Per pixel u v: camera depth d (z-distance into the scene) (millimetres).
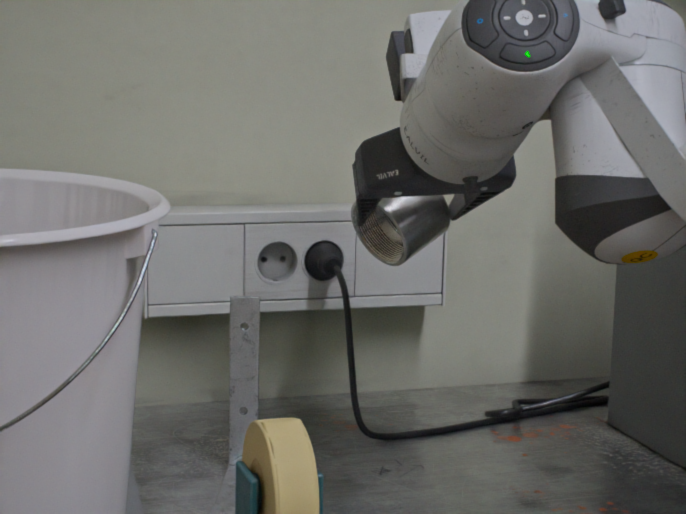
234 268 1283
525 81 816
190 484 1105
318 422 1286
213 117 1304
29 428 753
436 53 860
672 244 855
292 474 807
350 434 1251
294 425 831
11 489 756
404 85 986
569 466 1173
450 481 1127
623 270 1262
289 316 1363
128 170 1288
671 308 1183
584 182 846
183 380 1340
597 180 839
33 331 739
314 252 1298
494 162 934
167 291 1267
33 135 1255
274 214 1285
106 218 916
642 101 827
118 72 1269
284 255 1311
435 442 1233
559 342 1463
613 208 832
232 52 1299
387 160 1018
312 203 1350
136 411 1309
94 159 1276
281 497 802
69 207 936
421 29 971
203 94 1297
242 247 1282
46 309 741
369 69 1344
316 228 1301
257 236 1284
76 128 1266
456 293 1415
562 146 872
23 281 727
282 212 1288
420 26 973
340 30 1328
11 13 1230
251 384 1131
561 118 875
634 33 853
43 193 943
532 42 811
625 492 1110
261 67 1310
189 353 1337
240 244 1281
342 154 1350
